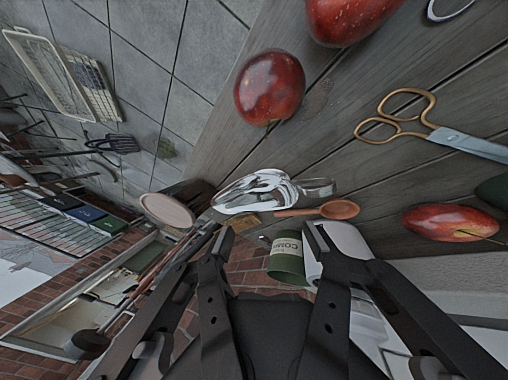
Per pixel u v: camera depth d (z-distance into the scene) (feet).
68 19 2.551
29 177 3.296
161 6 2.107
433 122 0.470
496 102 0.404
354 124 0.533
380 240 0.923
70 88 3.602
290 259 0.860
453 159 0.524
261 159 0.755
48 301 5.362
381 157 0.587
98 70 3.040
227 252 0.348
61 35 2.772
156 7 2.129
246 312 0.186
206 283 0.222
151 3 2.114
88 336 1.503
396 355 0.668
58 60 2.973
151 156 4.555
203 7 1.998
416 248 0.757
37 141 5.911
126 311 2.950
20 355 4.440
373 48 0.398
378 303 0.209
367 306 0.493
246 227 1.148
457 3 0.321
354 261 0.242
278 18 0.407
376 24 0.302
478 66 0.371
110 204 8.850
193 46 2.330
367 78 0.441
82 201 7.301
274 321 0.172
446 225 0.533
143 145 4.305
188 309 2.278
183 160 4.278
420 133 0.486
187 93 2.876
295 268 0.802
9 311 4.820
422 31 0.358
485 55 0.366
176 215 0.810
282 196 0.716
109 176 5.982
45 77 3.562
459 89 0.406
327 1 0.278
